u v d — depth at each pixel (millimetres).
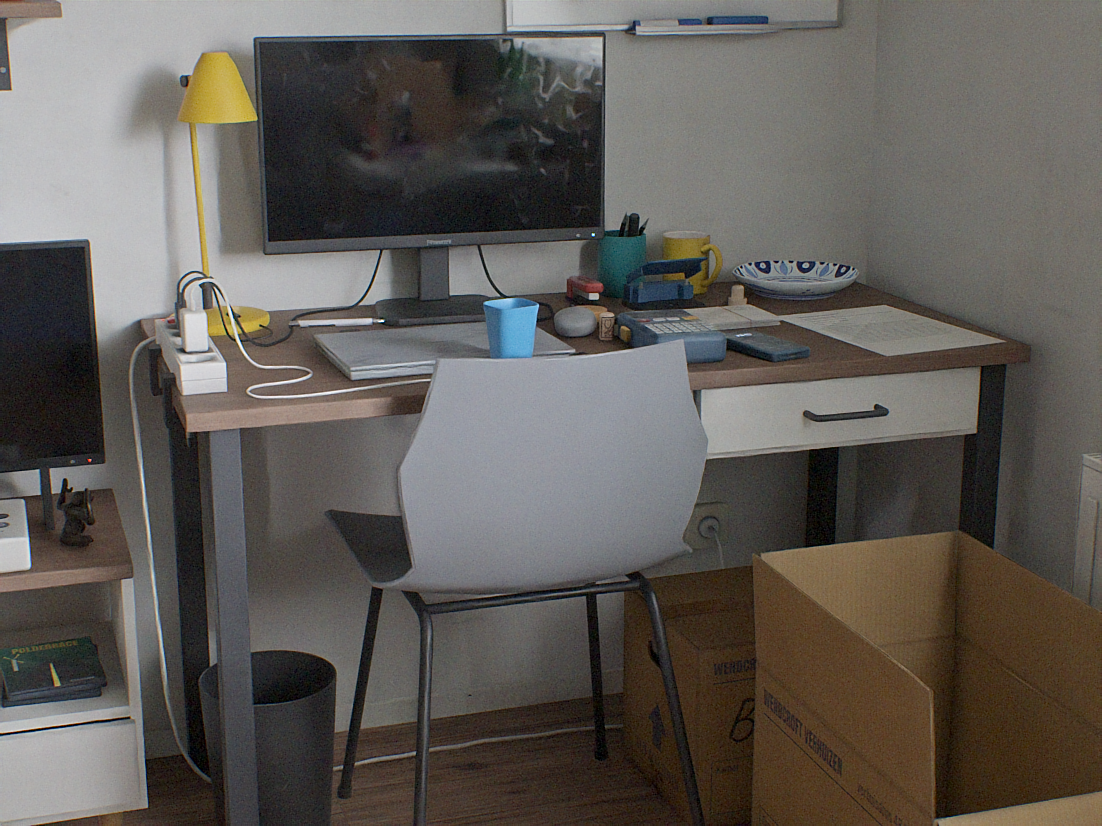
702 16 2829
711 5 2829
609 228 2880
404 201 2635
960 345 2472
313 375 2305
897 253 2942
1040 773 2314
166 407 2251
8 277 2451
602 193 2722
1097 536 2240
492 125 2645
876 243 3009
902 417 2456
